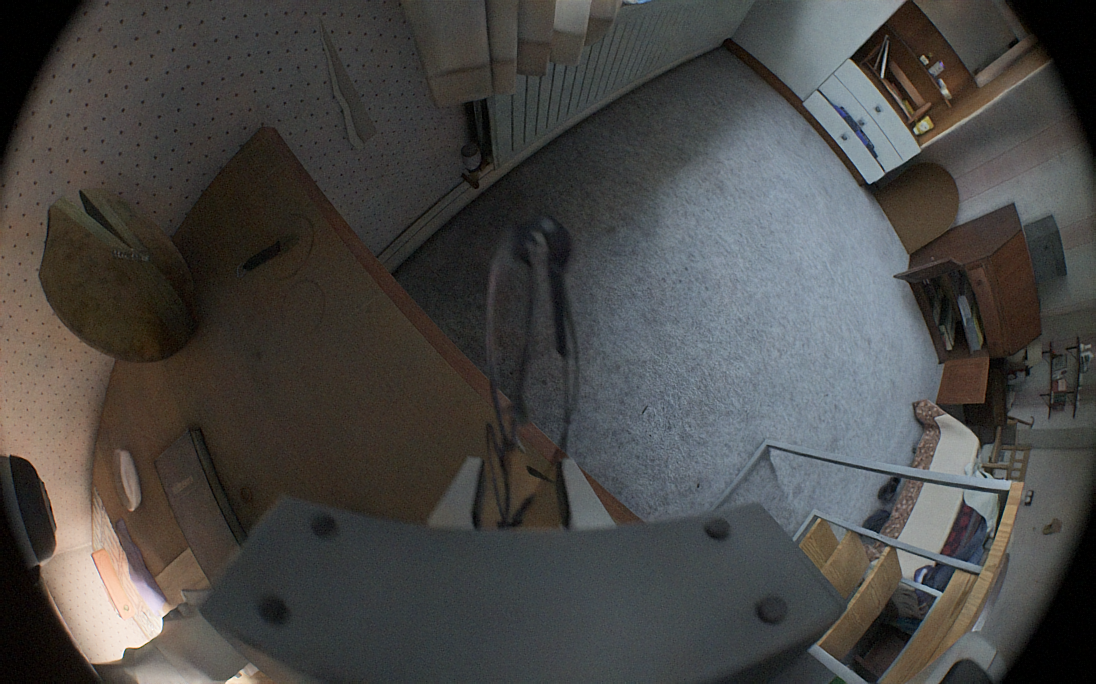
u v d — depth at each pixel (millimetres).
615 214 1101
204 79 168
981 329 864
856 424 1103
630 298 1065
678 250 1106
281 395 265
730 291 1106
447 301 1011
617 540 58
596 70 738
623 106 1180
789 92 1283
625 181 1124
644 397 1027
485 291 1025
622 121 1166
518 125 737
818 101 1131
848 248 1225
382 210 754
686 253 1107
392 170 666
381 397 277
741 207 1165
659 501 986
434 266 1021
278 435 259
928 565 529
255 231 282
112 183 120
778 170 1228
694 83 1255
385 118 520
